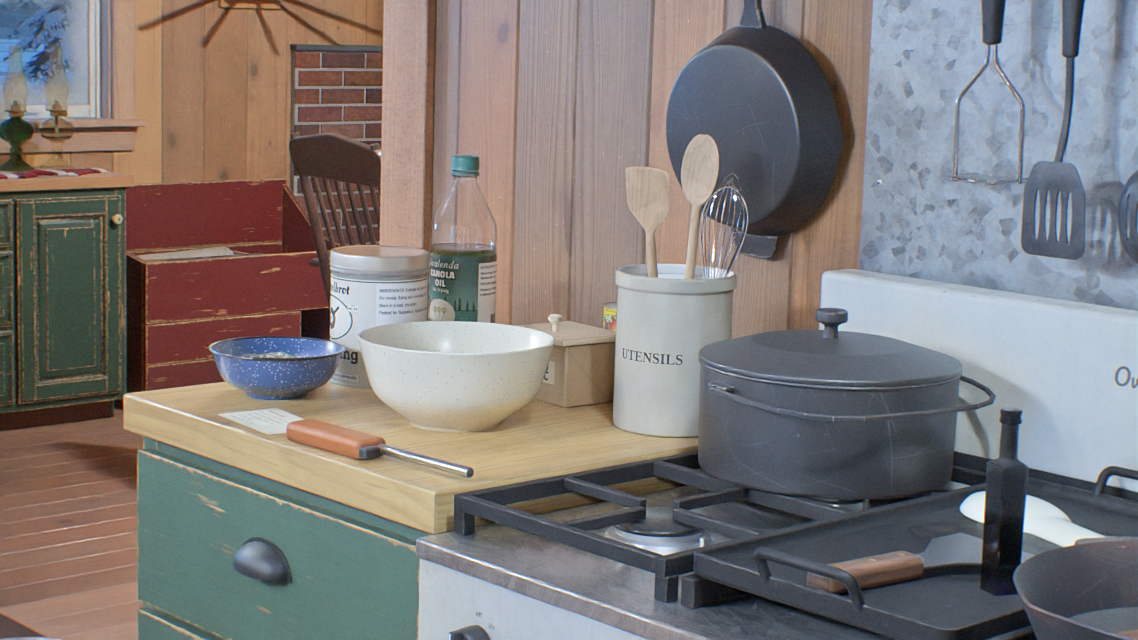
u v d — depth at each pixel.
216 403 2.340
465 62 2.856
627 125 2.619
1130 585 1.614
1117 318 1.999
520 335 2.339
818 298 2.398
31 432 6.372
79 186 6.344
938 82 2.235
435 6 2.893
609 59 2.635
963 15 2.202
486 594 1.858
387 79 2.966
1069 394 2.046
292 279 7.006
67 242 6.343
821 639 1.647
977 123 2.200
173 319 6.698
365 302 2.445
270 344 2.471
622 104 2.623
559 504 2.061
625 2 2.604
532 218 2.776
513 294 2.819
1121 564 1.618
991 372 2.116
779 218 2.372
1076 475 2.048
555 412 2.351
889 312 2.212
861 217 2.339
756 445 1.980
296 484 2.123
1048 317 2.058
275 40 7.374
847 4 2.329
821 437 1.951
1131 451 1.997
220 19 7.202
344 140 5.457
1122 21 2.056
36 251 6.284
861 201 2.337
